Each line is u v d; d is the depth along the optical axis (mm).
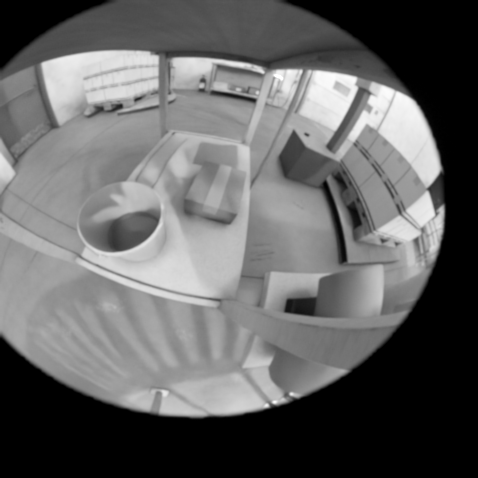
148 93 1854
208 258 478
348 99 1603
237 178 575
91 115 1663
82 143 1176
